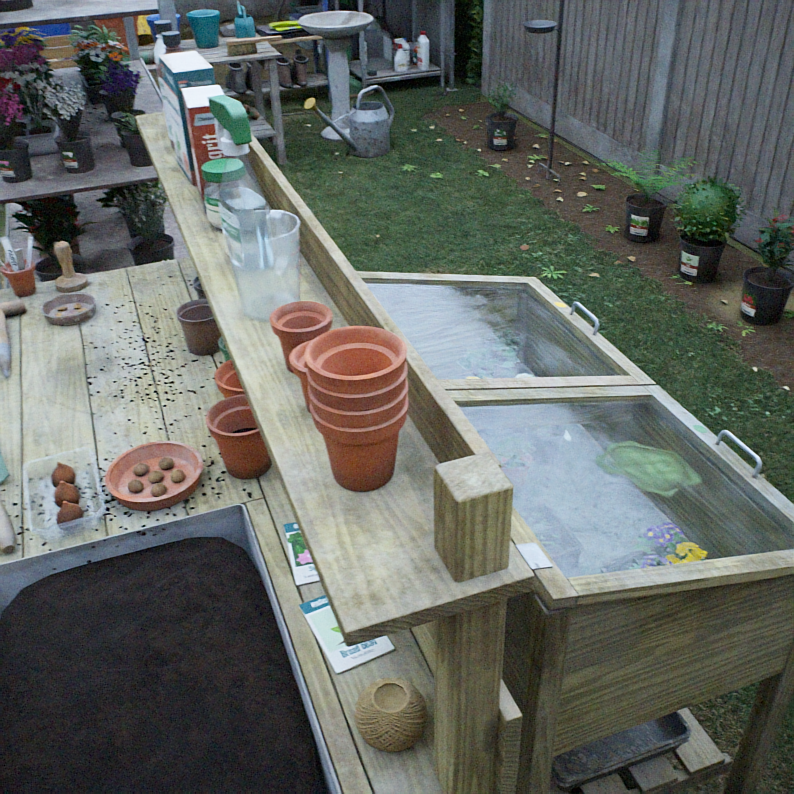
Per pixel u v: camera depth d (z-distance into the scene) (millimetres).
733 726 1931
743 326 3370
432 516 778
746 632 1357
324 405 748
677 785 1647
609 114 4773
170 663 1078
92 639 1124
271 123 5701
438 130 5472
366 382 721
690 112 4129
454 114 5785
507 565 720
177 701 1040
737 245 3981
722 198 3451
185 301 1862
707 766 1649
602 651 1243
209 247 1273
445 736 856
